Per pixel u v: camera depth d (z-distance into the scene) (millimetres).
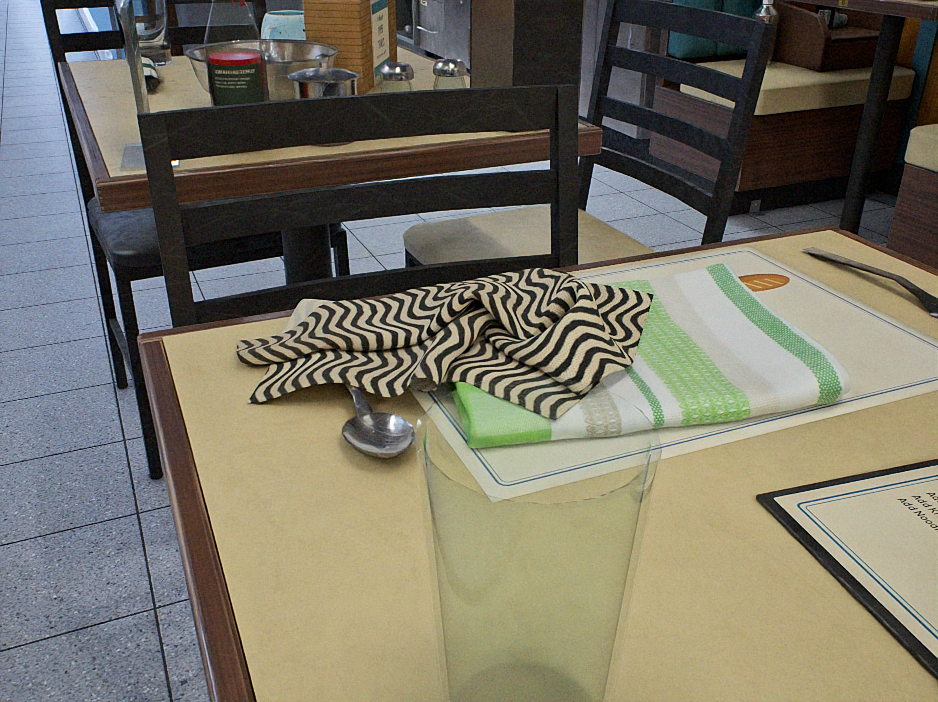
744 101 1373
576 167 946
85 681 1318
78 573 1522
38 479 1759
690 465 486
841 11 3330
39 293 2550
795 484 471
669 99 3352
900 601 391
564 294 552
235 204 847
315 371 545
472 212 3207
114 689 1305
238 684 353
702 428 519
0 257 2789
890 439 511
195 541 429
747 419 528
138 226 1645
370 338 573
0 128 4221
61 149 3909
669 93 3345
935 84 3161
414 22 5513
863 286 705
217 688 351
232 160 1016
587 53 3822
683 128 1535
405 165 1071
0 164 3693
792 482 473
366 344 572
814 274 726
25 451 1845
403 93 880
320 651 367
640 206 3276
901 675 359
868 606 389
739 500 459
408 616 385
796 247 781
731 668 361
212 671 359
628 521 443
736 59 3461
